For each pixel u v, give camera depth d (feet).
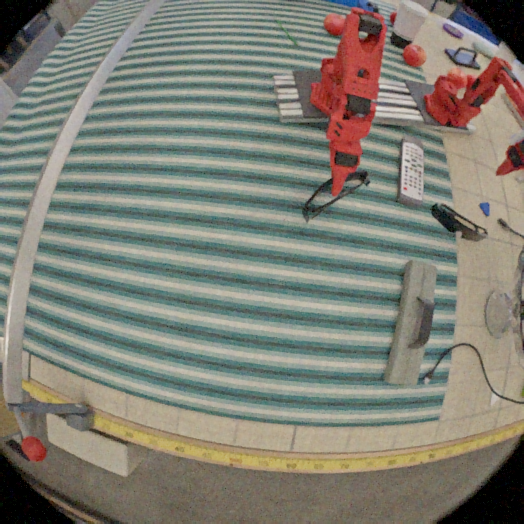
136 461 1.557
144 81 1.967
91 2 4.775
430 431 1.345
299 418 1.407
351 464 1.323
